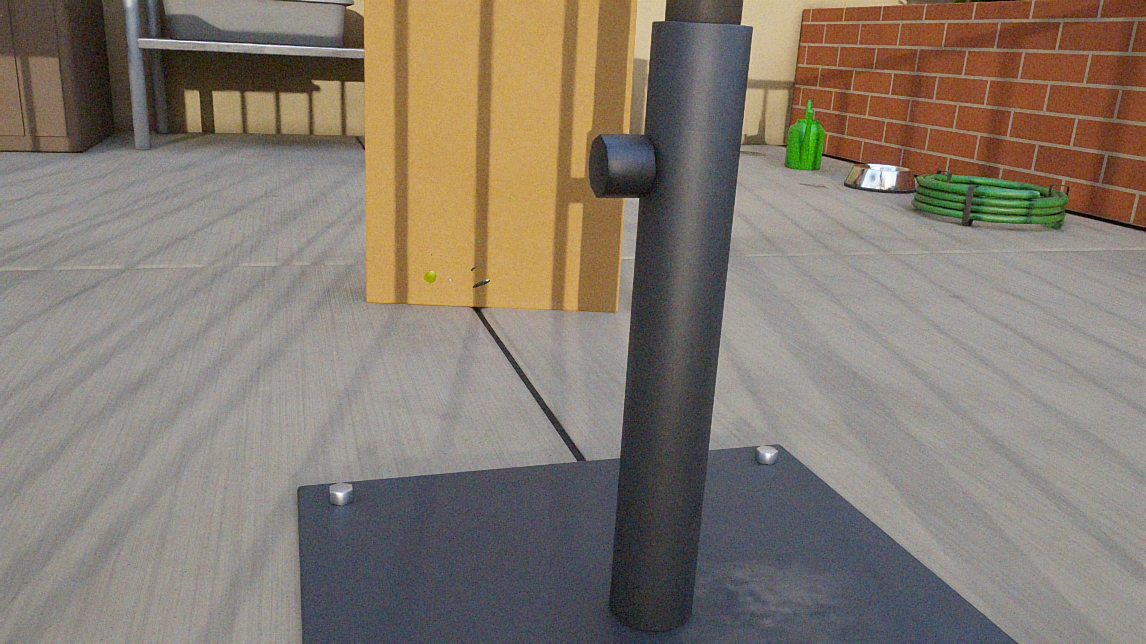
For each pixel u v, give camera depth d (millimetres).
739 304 1242
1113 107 2117
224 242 1436
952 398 934
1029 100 2355
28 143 2256
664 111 440
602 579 568
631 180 444
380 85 1083
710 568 587
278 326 1045
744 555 605
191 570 569
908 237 1789
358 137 3026
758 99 3422
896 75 2862
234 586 555
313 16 2499
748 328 1135
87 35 2403
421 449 753
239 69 2868
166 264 1287
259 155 2438
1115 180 2119
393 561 575
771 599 557
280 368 916
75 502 641
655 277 463
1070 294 1400
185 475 688
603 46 1079
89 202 1690
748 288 1329
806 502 681
